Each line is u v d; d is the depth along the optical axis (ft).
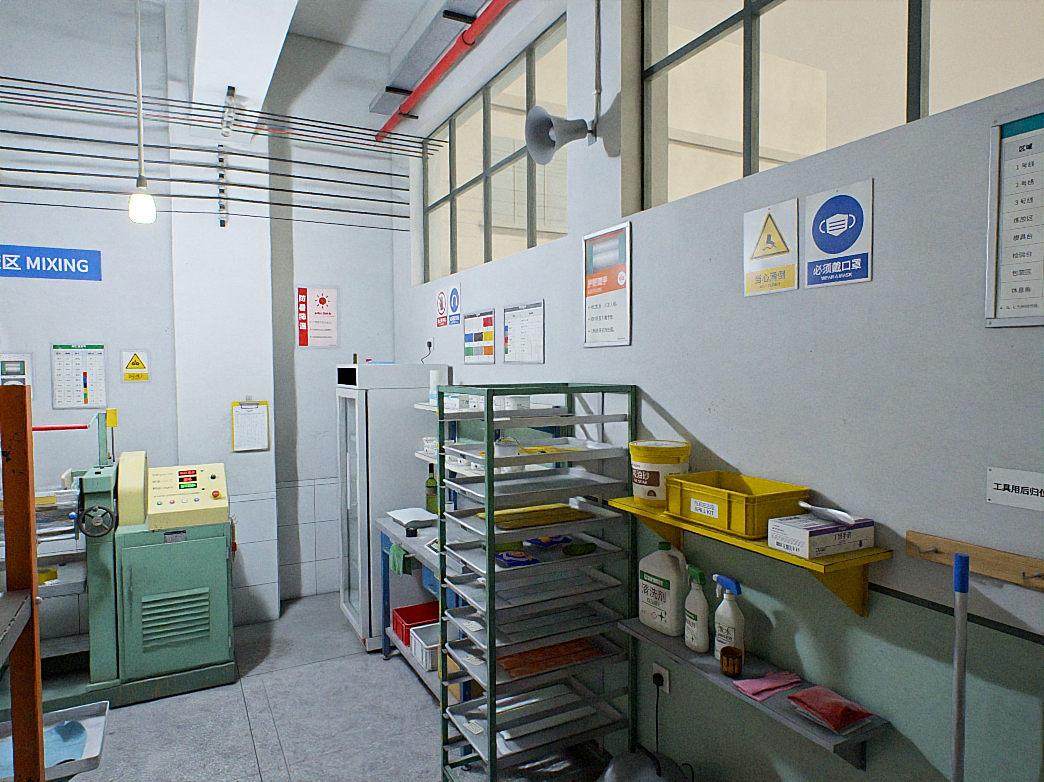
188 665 11.668
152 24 14.656
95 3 14.152
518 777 9.236
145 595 11.328
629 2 8.506
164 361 14.968
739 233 6.779
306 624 14.757
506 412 9.173
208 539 11.756
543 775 9.276
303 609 15.667
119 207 14.471
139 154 9.942
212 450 14.352
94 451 14.392
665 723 8.011
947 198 4.959
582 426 9.484
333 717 10.848
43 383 13.929
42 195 13.822
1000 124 4.602
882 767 5.533
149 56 14.648
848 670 5.793
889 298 5.379
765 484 6.474
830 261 5.840
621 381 8.630
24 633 3.065
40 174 13.796
